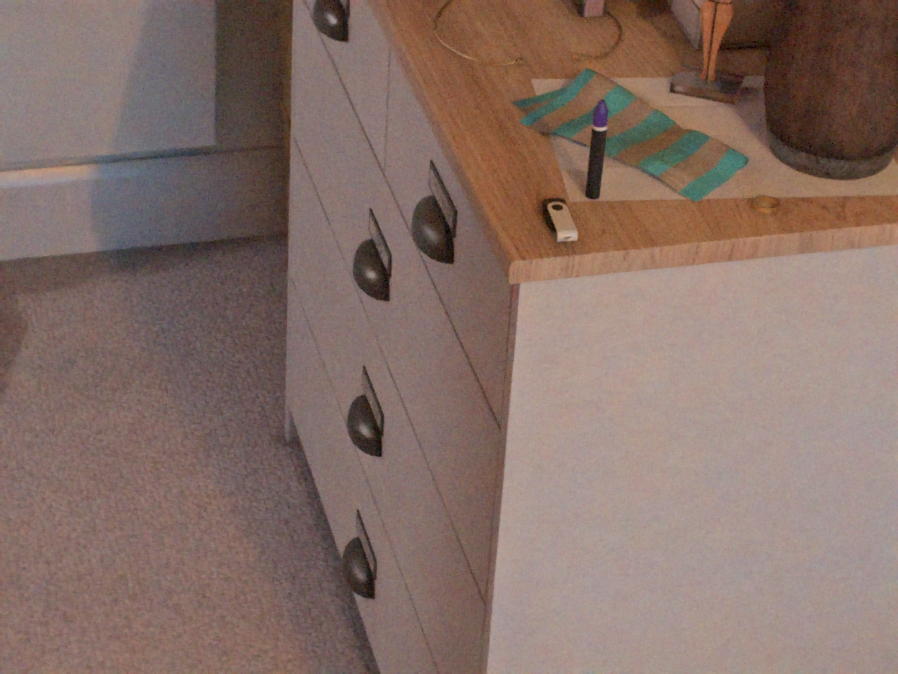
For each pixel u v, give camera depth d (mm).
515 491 2038
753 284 1975
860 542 2183
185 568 2851
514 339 1945
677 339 1987
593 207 1964
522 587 2105
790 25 1975
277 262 3413
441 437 2230
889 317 2035
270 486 2989
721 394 2035
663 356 1994
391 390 2422
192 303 3316
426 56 2165
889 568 2213
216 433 3073
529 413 1992
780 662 2248
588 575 2118
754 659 2237
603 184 1994
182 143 3263
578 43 2202
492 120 2074
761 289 1980
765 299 1987
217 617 2782
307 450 2928
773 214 1970
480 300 2038
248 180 3410
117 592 2808
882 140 1996
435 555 2305
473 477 2126
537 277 1905
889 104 1975
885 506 2165
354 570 2618
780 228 1952
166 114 3231
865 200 1997
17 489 2957
